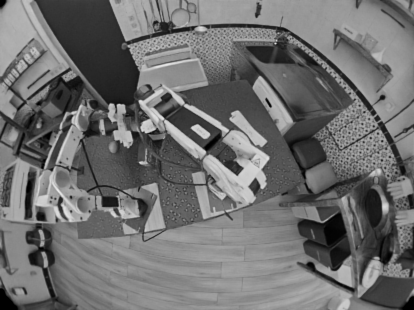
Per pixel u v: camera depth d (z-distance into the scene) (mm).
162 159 260
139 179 645
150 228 530
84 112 302
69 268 852
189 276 1002
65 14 445
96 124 364
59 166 193
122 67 1203
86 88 1111
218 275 1008
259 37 1187
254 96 892
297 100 797
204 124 236
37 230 815
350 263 712
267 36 1180
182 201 601
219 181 231
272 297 851
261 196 605
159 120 269
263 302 833
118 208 399
